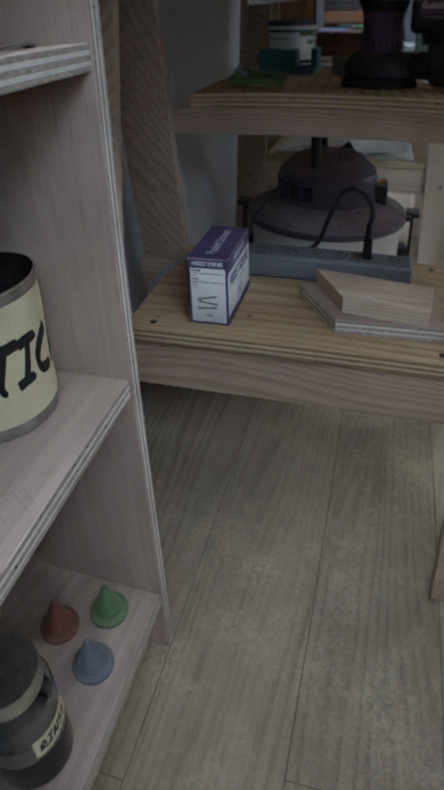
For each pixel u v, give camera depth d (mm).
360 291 706
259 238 1110
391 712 619
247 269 795
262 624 725
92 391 485
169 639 695
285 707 632
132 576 644
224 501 909
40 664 445
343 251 827
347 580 774
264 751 592
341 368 685
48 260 458
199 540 845
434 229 1474
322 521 866
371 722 612
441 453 978
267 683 658
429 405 674
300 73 996
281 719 621
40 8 356
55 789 473
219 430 1057
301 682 656
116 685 555
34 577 668
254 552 823
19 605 635
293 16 1773
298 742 599
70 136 398
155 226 947
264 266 834
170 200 906
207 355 731
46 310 485
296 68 1009
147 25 730
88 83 375
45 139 405
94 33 361
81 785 476
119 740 606
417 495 899
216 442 1030
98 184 412
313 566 797
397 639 695
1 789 473
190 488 936
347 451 995
